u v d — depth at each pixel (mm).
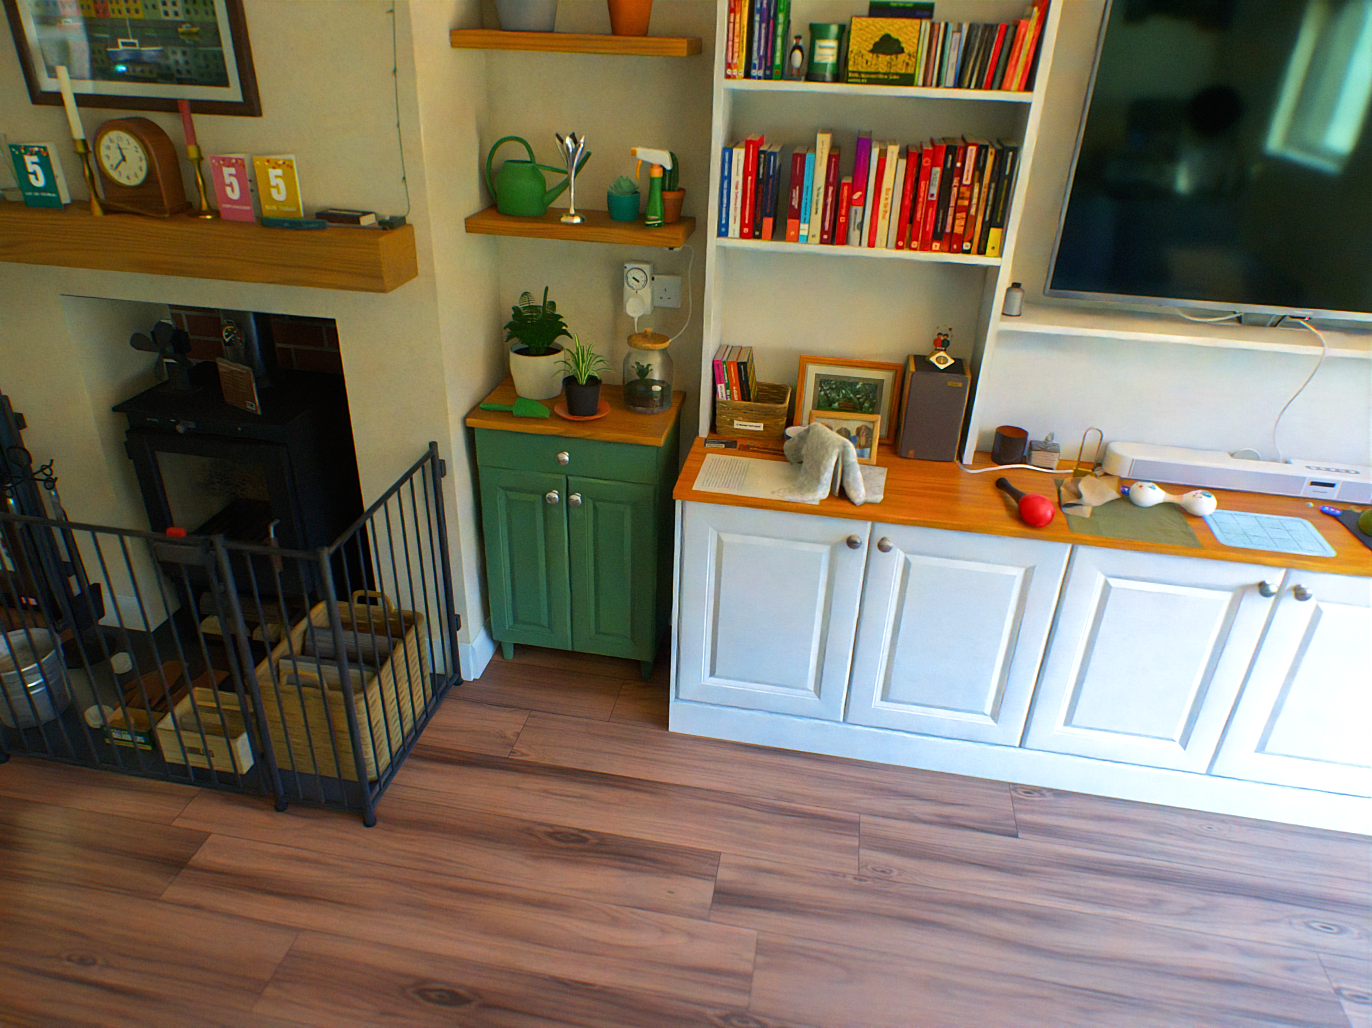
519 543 2553
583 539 2508
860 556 2191
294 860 2126
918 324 2415
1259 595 2056
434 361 2269
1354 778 2228
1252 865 2199
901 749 2429
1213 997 1897
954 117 2179
